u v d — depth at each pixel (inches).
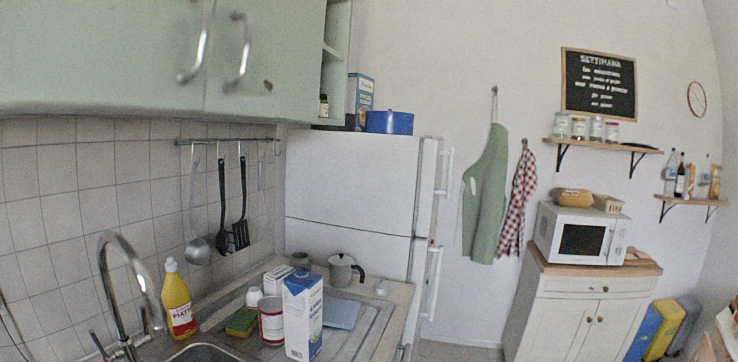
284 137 48.26
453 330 72.22
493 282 68.22
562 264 49.41
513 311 63.94
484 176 66.04
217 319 27.72
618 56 53.15
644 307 41.32
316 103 30.50
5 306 6.35
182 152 28.40
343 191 44.22
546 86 61.19
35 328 9.82
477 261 63.92
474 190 68.60
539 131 62.63
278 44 22.88
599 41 55.33
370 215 43.15
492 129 64.29
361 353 25.17
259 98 21.52
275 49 22.60
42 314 11.41
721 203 35.69
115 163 20.77
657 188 52.27
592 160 58.64
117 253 20.83
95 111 14.11
